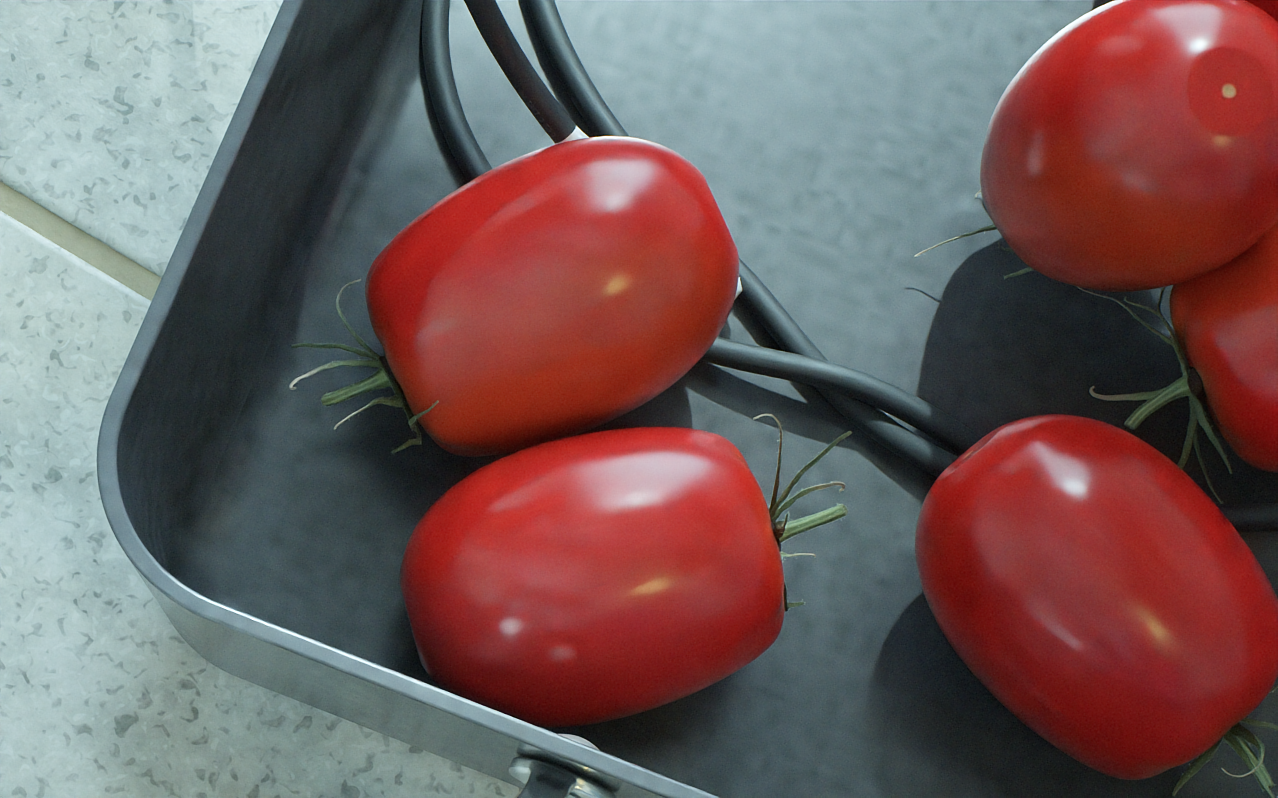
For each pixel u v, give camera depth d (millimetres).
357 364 619
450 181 654
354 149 653
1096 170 579
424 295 600
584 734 621
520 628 580
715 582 580
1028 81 595
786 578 630
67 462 641
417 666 625
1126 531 575
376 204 653
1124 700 580
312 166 636
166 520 617
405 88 659
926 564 597
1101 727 585
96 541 637
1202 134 568
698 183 603
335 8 614
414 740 605
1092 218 586
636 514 579
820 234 650
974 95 659
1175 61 570
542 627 580
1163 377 641
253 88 587
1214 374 605
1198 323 605
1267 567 630
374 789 622
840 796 618
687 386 641
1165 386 641
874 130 657
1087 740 589
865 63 661
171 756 624
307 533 633
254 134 590
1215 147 569
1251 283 599
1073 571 575
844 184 653
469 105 659
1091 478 579
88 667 629
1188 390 621
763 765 619
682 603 579
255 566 631
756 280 642
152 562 561
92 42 667
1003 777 619
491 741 566
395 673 556
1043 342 644
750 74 660
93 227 656
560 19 659
